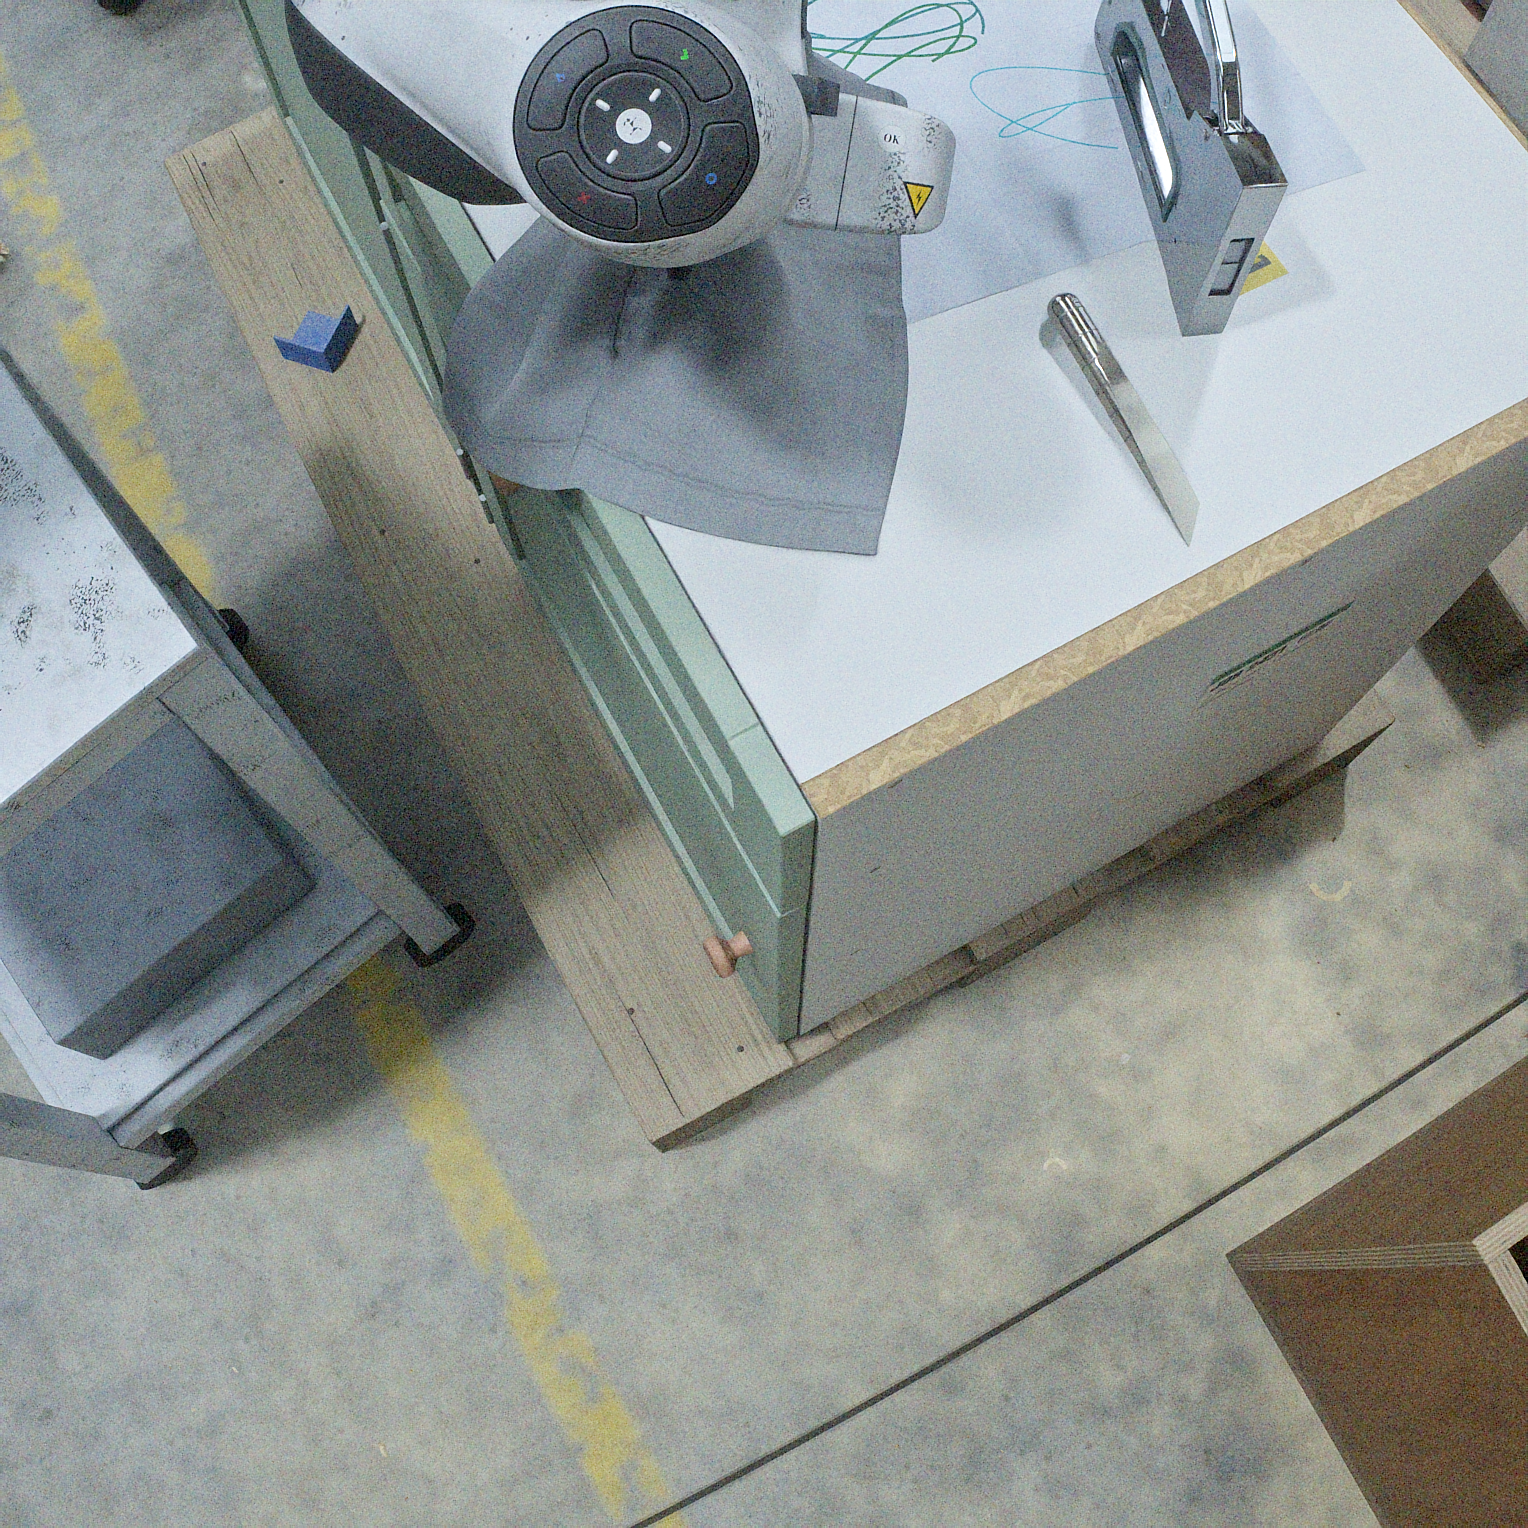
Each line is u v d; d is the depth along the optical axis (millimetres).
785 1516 1459
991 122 867
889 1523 1457
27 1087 1567
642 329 804
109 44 1946
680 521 795
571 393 806
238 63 1931
